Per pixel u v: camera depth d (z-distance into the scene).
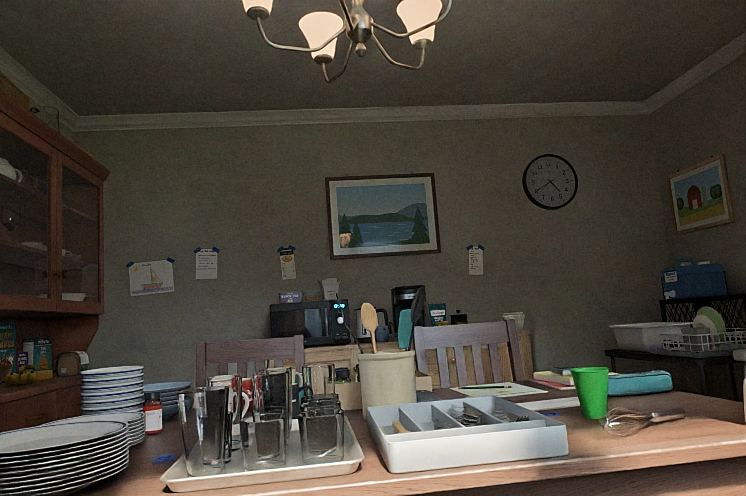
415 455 0.884
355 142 3.881
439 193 3.898
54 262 2.558
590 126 4.098
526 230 3.932
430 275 3.810
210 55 2.958
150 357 3.536
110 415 1.293
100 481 0.963
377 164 3.877
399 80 3.447
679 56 3.386
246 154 3.784
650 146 4.130
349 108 3.835
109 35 2.686
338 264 3.751
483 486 0.868
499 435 0.903
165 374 3.532
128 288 3.578
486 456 0.896
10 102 2.199
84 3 2.414
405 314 1.466
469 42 3.024
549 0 2.663
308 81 3.366
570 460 0.889
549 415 1.260
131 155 3.697
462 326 2.119
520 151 4.009
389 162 3.888
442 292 3.803
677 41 3.184
